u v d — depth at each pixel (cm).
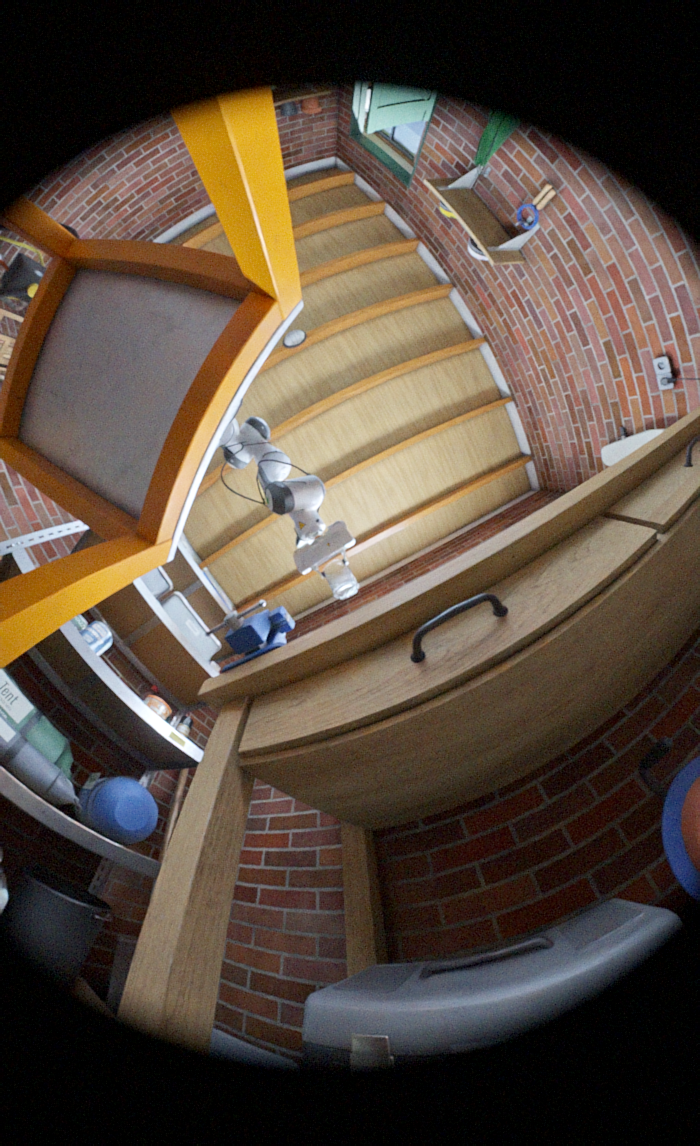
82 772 47.1
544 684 23.7
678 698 23.9
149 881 38.2
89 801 32.5
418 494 177.1
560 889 14.9
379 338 130.8
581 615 20.2
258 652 41.5
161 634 90.5
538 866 21.5
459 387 144.1
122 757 64.8
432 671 25.9
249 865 46.6
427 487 175.0
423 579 35.2
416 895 28.1
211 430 22.6
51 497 20.9
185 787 81.1
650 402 45.7
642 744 25.1
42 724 35.5
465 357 133.8
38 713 36.1
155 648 93.5
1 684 27.9
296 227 79.1
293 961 18.3
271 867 44.9
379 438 161.0
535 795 34.8
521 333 89.0
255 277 12.5
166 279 14.1
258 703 36.9
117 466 23.8
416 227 74.4
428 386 145.0
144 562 23.4
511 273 61.5
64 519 81.6
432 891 27.6
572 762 35.0
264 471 70.1
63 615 12.9
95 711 62.7
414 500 178.9
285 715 31.6
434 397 148.2
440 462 167.5
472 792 37.3
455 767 30.4
